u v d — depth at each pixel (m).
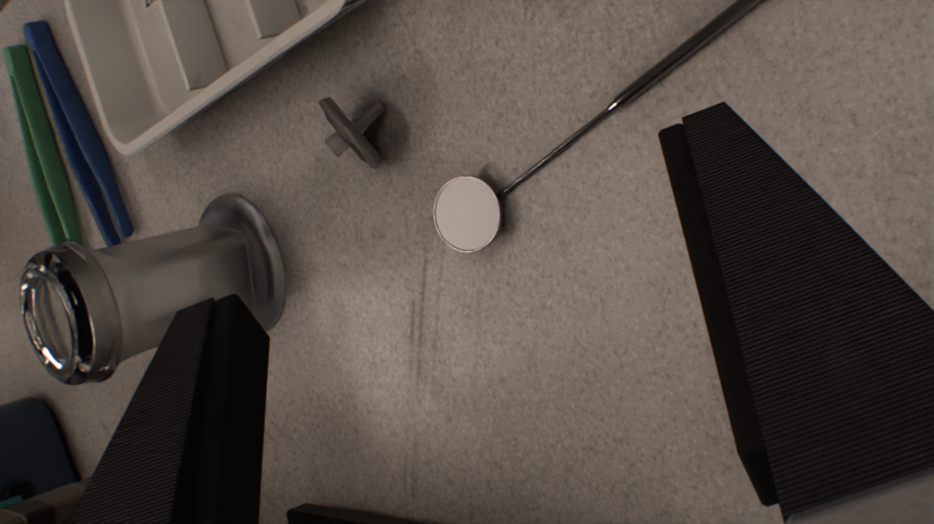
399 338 0.570
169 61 0.639
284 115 0.590
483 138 0.509
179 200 0.665
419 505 0.587
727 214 0.091
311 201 0.591
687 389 0.468
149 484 0.096
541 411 0.521
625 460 0.496
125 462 0.099
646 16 0.443
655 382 0.477
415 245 0.550
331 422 0.618
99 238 0.732
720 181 0.094
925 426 0.071
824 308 0.081
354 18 0.544
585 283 0.490
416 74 0.526
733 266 0.087
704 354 0.459
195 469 0.098
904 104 0.386
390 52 0.534
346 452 0.616
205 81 0.597
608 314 0.485
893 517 0.066
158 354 0.108
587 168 0.477
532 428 0.527
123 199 0.704
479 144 0.511
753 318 0.083
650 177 0.458
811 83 0.406
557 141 0.483
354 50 0.548
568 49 0.470
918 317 0.077
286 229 0.608
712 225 0.091
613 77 0.459
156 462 0.097
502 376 0.532
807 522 0.068
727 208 0.092
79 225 0.745
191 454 0.098
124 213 0.697
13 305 0.831
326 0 0.549
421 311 0.556
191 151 0.648
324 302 0.601
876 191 0.399
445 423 0.562
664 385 0.475
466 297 0.536
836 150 0.405
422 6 0.515
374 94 0.546
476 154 0.513
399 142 0.542
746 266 0.087
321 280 0.599
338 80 0.560
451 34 0.508
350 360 0.598
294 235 0.605
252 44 0.590
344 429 0.613
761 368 0.080
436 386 0.561
